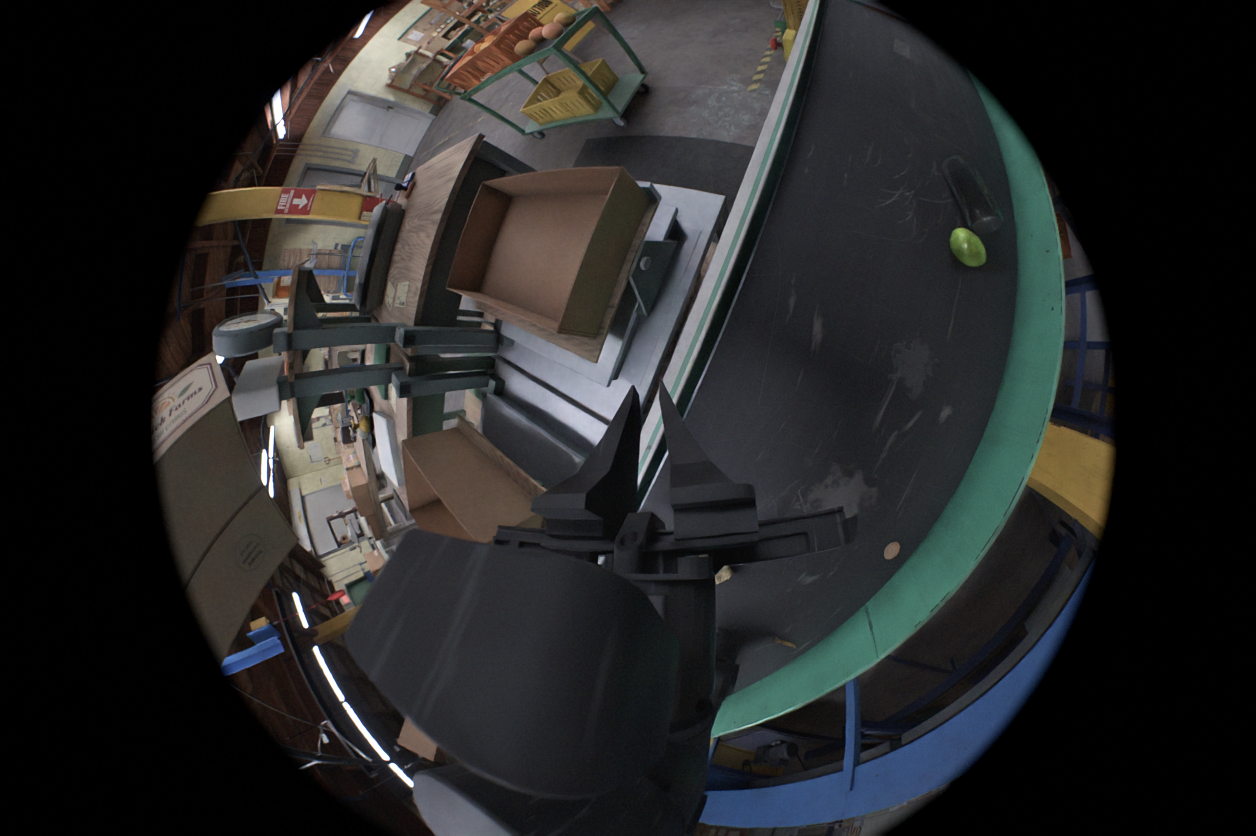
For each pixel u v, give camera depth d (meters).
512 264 0.548
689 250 0.540
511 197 0.522
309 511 4.492
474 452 0.698
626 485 0.137
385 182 2.271
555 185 0.416
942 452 0.198
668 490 0.374
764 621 0.338
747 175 0.221
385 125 1.406
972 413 0.167
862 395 0.246
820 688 0.218
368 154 1.546
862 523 0.260
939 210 0.130
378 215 0.514
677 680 0.062
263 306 1.240
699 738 0.051
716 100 0.747
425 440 0.639
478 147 0.394
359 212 0.846
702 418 0.337
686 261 0.548
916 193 0.142
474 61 0.352
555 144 1.187
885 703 0.724
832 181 0.200
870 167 0.164
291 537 0.178
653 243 0.433
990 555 0.469
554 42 0.349
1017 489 0.081
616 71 0.871
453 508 0.500
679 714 0.055
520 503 0.609
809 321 0.261
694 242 0.531
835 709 0.940
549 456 0.737
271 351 1.681
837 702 0.936
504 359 0.907
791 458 0.296
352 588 3.976
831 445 0.271
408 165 2.347
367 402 0.863
